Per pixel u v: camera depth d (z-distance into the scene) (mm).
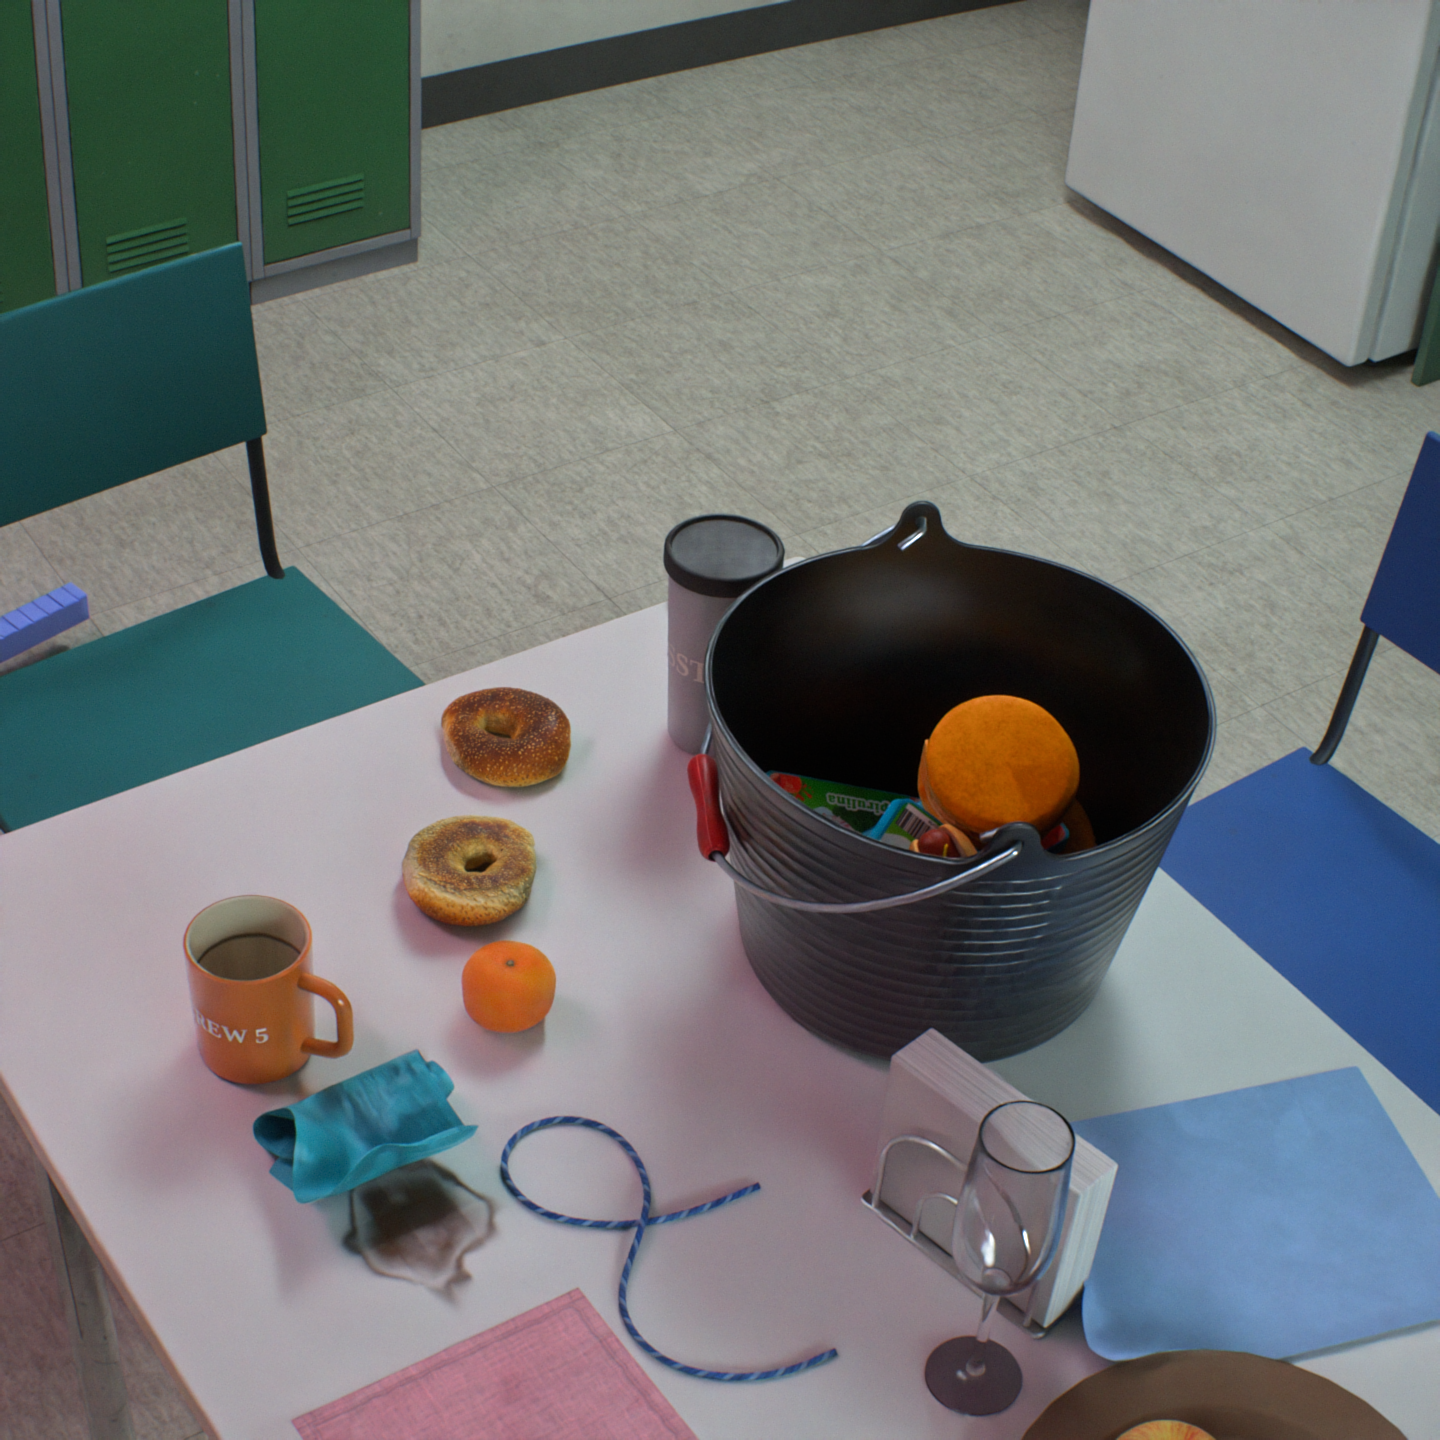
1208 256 3979
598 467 3511
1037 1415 1414
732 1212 1523
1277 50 3689
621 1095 1594
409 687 2373
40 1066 1578
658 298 3903
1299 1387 1416
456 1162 1540
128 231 3596
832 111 4498
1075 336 3894
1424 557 2224
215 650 2409
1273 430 3712
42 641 3041
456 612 3223
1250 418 3735
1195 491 3562
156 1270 1456
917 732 1782
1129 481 3571
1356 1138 1597
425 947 1688
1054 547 3425
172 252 3661
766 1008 1663
